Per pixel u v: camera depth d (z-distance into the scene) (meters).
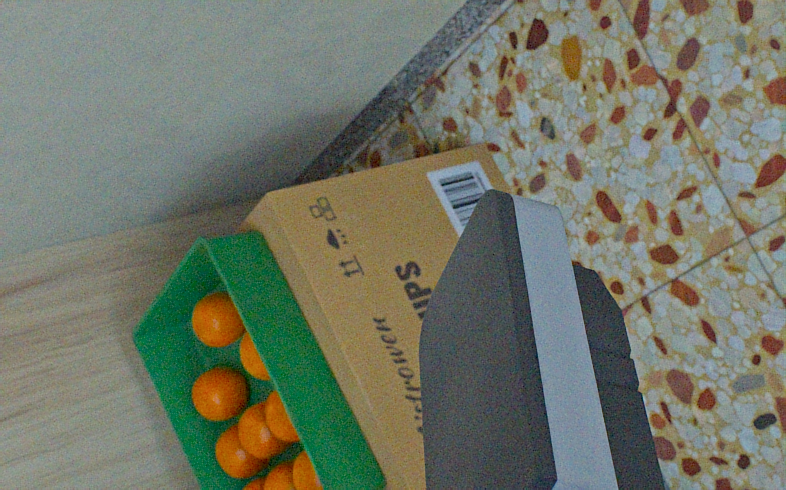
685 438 1.703
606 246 1.738
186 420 1.780
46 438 1.771
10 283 1.842
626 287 1.726
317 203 1.665
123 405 1.849
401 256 1.693
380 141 2.073
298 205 1.648
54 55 1.349
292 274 1.625
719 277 1.604
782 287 1.537
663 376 1.709
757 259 1.555
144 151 1.711
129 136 1.640
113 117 1.563
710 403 1.658
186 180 1.893
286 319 1.602
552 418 0.098
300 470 1.573
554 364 0.103
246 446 1.659
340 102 1.872
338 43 1.658
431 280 1.699
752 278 1.566
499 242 0.115
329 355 1.598
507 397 0.103
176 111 1.631
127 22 1.350
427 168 1.796
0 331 1.804
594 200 1.738
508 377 0.104
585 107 1.716
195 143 1.767
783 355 1.556
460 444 0.111
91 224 1.891
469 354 0.115
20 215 1.733
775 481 1.607
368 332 1.605
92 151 1.634
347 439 1.555
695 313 1.645
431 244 1.730
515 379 0.102
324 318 1.590
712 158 1.574
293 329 1.600
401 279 1.674
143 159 1.737
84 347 1.857
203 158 1.837
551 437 0.096
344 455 1.540
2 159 1.538
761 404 1.597
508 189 1.857
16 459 1.738
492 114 1.857
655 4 1.593
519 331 0.105
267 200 1.634
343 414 1.571
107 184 1.766
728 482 1.664
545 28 1.742
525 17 1.767
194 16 1.404
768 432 1.598
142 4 1.328
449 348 0.121
